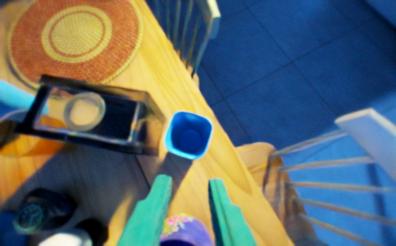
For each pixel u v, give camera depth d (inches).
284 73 46.99
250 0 54.44
